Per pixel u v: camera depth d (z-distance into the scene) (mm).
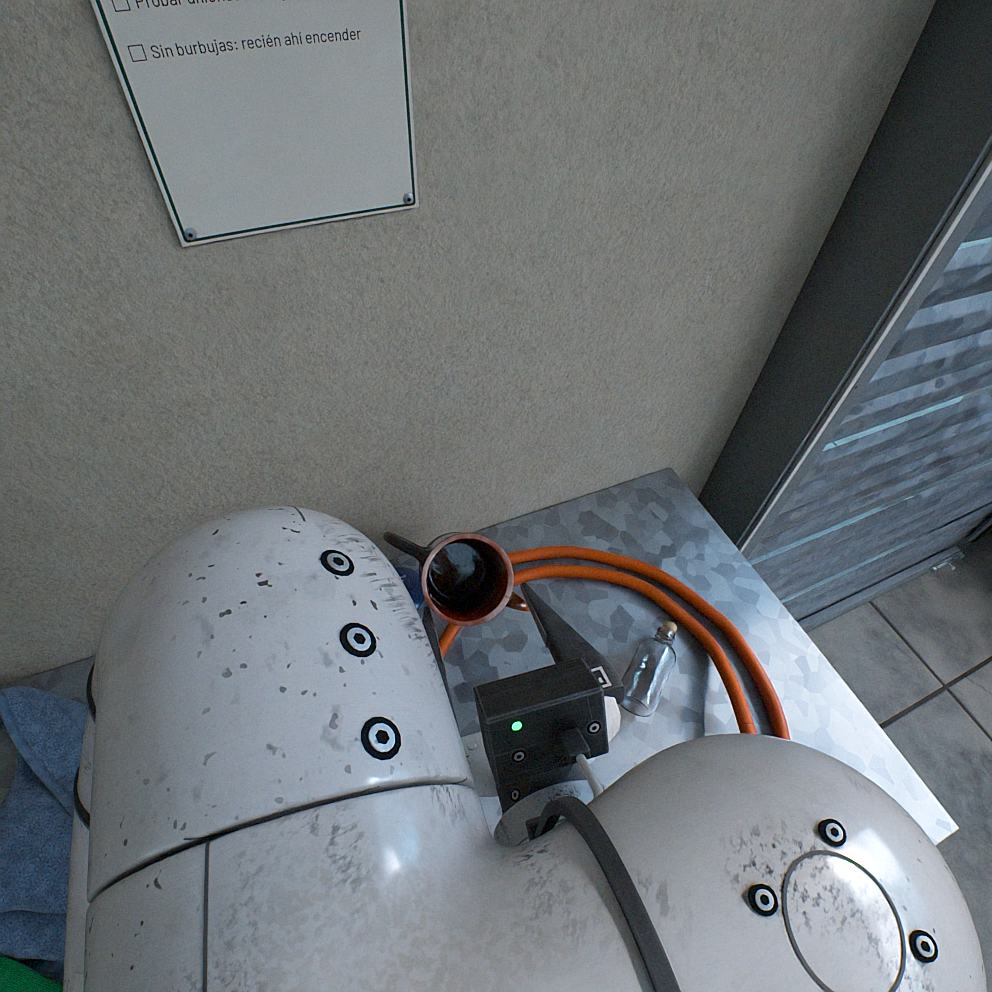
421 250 393
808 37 385
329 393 452
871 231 505
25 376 345
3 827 430
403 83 308
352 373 447
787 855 91
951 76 407
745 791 103
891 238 490
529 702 293
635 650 594
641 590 628
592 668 416
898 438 873
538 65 333
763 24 366
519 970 79
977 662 1568
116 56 251
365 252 378
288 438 469
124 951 81
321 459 501
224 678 103
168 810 90
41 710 509
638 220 448
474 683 566
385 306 415
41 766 474
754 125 423
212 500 484
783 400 663
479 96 334
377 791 102
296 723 99
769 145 442
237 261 348
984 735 1435
